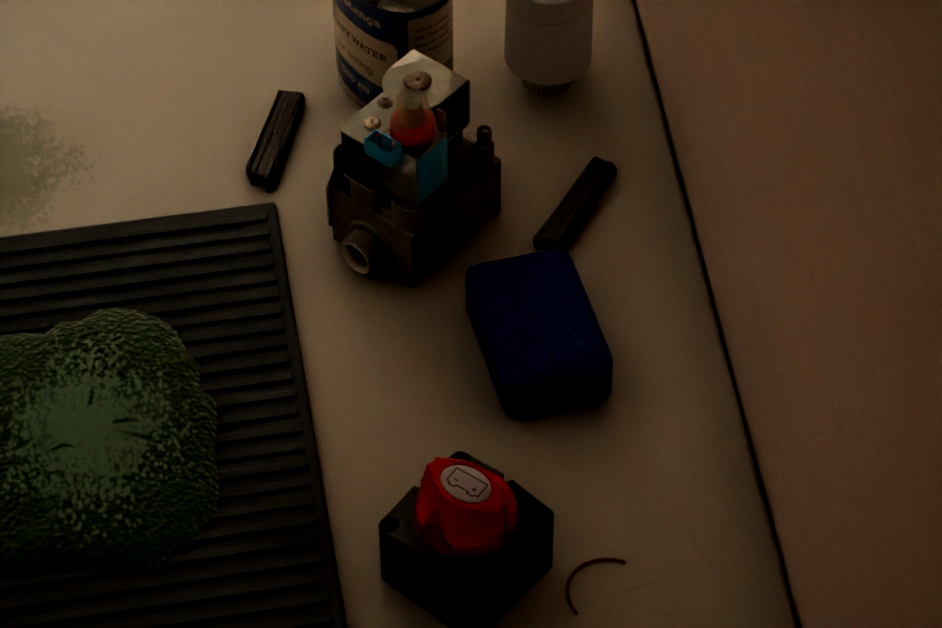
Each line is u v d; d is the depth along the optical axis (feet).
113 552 3.995
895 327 3.157
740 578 4.001
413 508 3.909
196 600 3.944
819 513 3.731
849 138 3.311
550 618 3.946
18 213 4.609
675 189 4.648
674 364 4.333
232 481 4.124
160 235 4.539
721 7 4.136
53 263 4.487
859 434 3.416
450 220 4.450
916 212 3.001
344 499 4.121
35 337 4.331
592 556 4.034
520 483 4.144
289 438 4.191
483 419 4.244
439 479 3.845
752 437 4.220
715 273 4.429
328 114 4.802
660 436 4.216
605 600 3.971
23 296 4.422
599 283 4.474
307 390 4.293
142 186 4.660
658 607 3.961
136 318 4.361
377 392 4.289
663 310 4.426
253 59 4.919
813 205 3.570
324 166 4.697
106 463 4.113
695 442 4.206
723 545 4.049
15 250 4.505
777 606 3.962
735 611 3.955
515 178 4.671
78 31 4.982
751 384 4.183
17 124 4.780
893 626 3.325
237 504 4.089
